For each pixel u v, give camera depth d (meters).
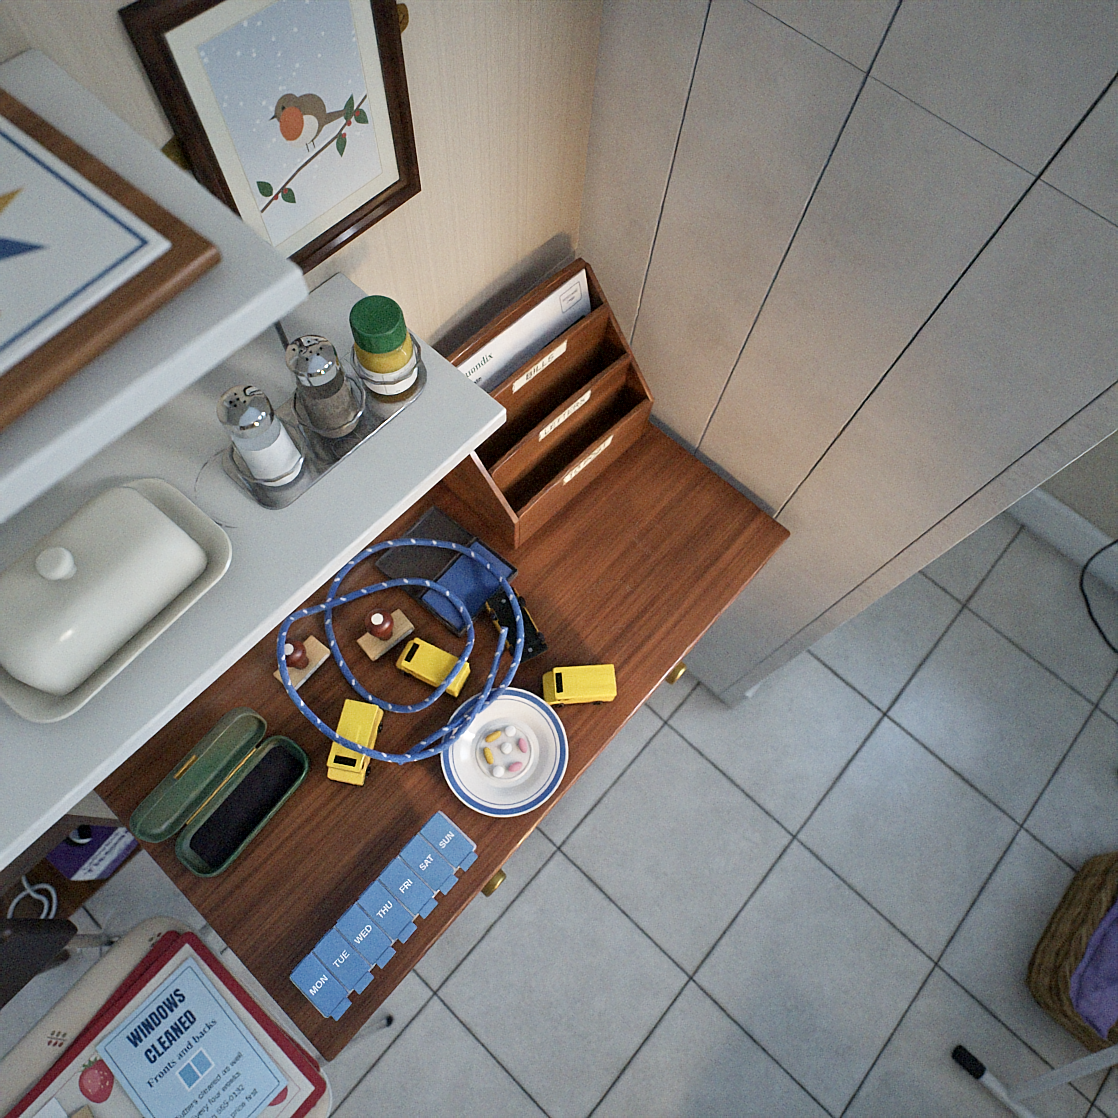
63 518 0.533
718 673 1.588
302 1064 0.989
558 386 0.926
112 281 0.291
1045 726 1.709
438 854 0.794
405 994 1.449
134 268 0.295
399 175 0.602
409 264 0.695
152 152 0.339
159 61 0.398
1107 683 1.754
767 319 0.784
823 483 0.907
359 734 0.824
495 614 0.882
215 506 0.543
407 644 0.890
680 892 1.541
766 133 0.636
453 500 0.979
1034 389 0.628
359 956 0.755
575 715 0.885
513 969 1.474
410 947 0.787
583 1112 1.394
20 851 0.465
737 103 0.636
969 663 1.755
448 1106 1.387
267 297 0.316
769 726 1.676
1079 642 1.788
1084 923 1.438
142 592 0.478
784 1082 1.428
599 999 1.463
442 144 0.623
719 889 1.547
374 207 0.598
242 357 0.590
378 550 0.948
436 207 0.670
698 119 0.673
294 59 0.467
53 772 0.471
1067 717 1.719
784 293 0.744
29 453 0.282
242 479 0.527
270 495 0.544
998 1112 1.428
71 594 0.458
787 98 0.602
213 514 0.540
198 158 0.452
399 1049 1.416
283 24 0.447
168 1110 0.961
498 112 0.649
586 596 0.940
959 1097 1.434
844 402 0.790
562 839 1.567
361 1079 1.396
